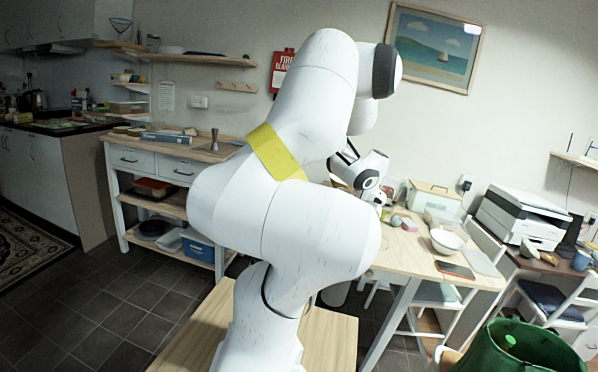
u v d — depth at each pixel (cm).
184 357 39.1
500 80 112.9
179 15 131.8
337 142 29.7
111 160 128.3
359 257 23.2
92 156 138.0
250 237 24.9
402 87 125.9
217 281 143.7
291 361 35.1
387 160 75.7
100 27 116.0
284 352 33.3
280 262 25.2
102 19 115.2
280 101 28.7
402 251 84.3
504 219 108.3
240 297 30.1
